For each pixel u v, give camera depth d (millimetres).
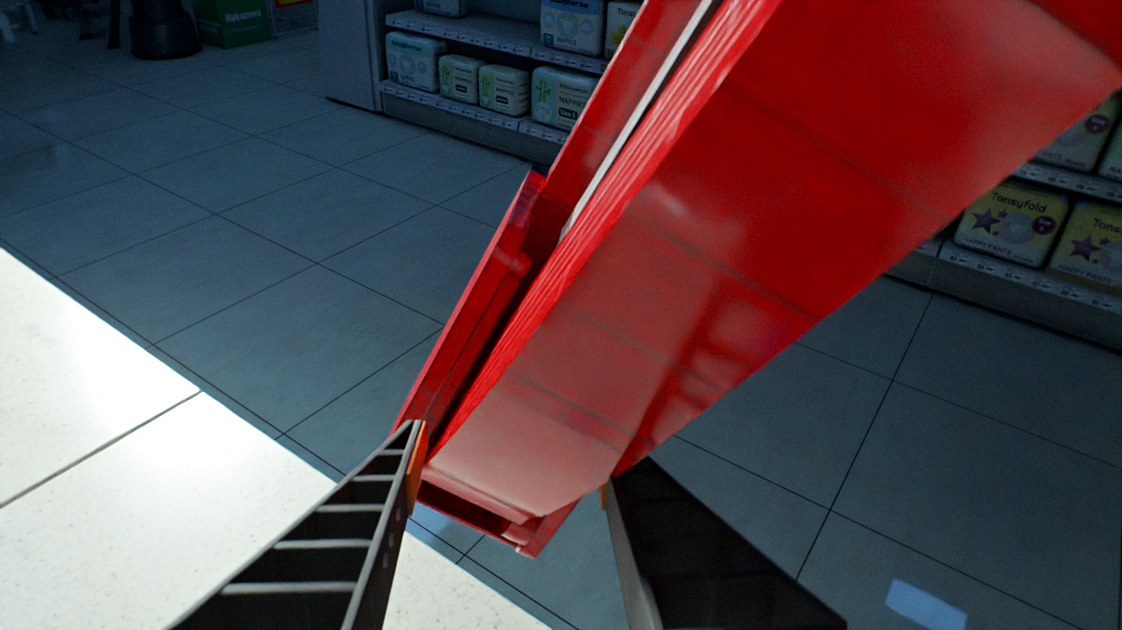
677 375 126
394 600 406
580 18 2919
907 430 1902
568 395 139
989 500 1705
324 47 3746
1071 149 2144
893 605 1455
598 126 205
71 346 582
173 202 2818
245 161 3183
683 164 94
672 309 114
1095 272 2185
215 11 4590
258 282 2361
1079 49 71
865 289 2503
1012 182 2248
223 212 2765
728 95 86
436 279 2427
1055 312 2299
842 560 1544
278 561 130
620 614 1415
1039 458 1832
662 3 189
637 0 2794
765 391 2013
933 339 2265
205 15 4672
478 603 407
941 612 1445
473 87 3313
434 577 420
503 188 3061
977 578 1517
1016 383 2093
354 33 3571
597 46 2945
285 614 118
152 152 3227
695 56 111
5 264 683
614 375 131
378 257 2531
